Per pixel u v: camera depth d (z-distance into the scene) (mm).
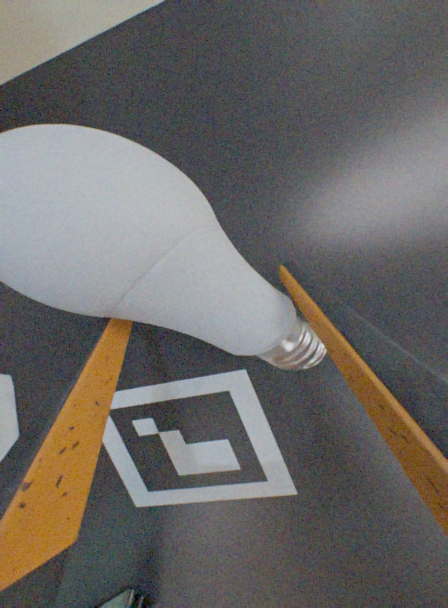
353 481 89
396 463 86
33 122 82
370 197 72
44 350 97
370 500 90
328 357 82
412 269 74
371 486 89
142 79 75
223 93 72
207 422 93
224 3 68
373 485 89
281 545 99
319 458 90
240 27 69
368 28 65
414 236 72
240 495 97
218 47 71
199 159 77
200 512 101
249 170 75
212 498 99
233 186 77
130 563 112
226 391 89
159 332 89
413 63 65
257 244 79
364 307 78
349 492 90
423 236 72
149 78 74
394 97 67
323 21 66
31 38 77
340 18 65
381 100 68
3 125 83
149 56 73
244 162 75
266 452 92
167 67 73
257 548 101
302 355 57
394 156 69
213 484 98
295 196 75
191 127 75
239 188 77
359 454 87
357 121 69
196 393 91
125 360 93
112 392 52
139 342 91
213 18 69
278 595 104
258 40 69
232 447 93
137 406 96
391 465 86
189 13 70
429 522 88
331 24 66
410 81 66
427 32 64
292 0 66
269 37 68
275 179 75
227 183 77
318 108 70
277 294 53
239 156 75
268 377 87
